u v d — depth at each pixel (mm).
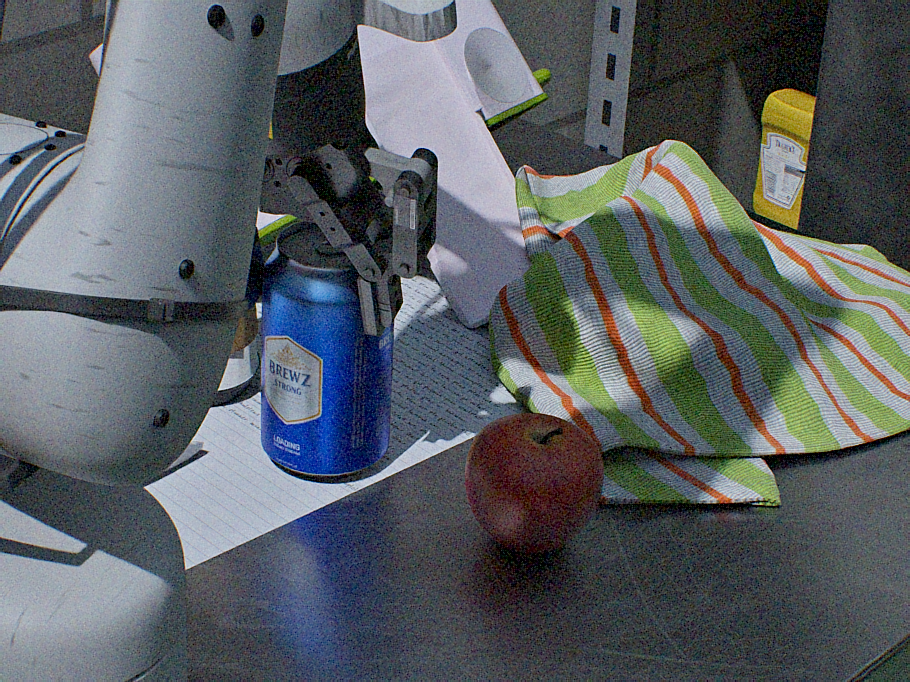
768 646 967
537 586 999
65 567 614
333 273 1011
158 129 541
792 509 1068
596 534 1040
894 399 1162
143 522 640
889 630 982
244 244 587
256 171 585
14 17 1281
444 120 1261
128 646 616
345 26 901
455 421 1126
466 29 1311
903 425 1139
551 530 994
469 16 1317
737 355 1132
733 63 1901
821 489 1086
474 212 1253
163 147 543
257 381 1152
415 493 1064
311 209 961
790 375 1132
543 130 1475
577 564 1017
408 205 943
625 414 1121
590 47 1731
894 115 1623
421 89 1257
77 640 604
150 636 623
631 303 1143
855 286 1270
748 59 1917
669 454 1099
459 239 1237
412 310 1233
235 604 974
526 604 986
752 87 1940
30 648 600
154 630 624
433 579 1000
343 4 894
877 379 1174
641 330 1135
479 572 1007
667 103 1845
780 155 1862
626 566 1017
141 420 560
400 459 1090
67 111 1341
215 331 580
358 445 1056
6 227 547
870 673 963
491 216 1261
